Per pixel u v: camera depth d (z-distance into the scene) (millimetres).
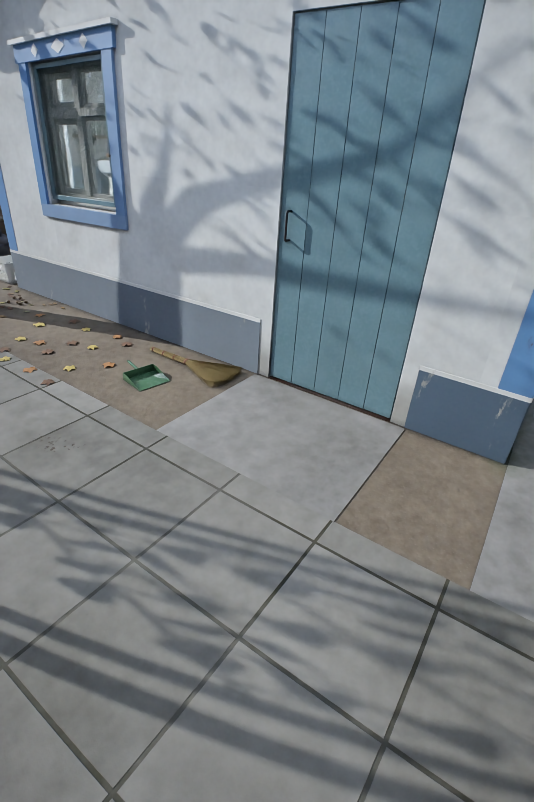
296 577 1545
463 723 1145
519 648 1343
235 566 1573
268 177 2375
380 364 2441
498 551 1699
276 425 2430
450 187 1882
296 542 1690
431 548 1703
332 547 1677
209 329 3105
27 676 1188
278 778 1019
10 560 1529
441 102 1782
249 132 2333
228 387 2805
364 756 1069
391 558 1644
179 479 1979
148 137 2750
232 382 2871
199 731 1100
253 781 1011
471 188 1836
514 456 2290
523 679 1256
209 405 2582
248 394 2730
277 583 1519
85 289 3821
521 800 994
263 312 2767
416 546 1708
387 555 1656
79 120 3093
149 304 3385
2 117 3574
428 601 1484
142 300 3416
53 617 1351
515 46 1560
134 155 2879
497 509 1916
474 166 1797
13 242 4247
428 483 2060
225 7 2130
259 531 1729
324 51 1963
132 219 3132
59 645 1274
